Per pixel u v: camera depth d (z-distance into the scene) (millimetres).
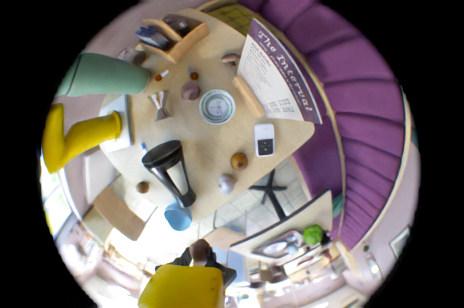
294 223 527
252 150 337
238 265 1081
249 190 1320
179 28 106
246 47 105
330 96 417
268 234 553
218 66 224
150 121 279
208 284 85
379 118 166
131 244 2328
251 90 232
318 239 450
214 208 438
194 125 298
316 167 705
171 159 238
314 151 641
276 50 71
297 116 139
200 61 213
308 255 925
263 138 308
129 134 277
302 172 731
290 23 172
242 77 216
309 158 668
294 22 150
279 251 696
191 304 50
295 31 203
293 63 70
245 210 1459
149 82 214
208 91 238
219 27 152
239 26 234
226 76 239
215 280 94
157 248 2165
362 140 363
